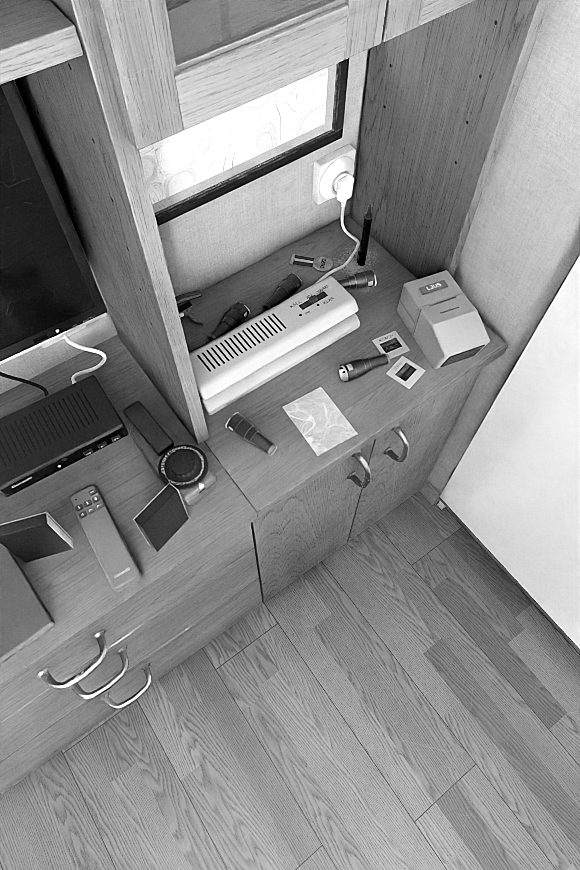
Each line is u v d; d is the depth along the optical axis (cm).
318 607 159.0
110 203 62.1
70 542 89.3
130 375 105.1
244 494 94.3
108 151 53.0
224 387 98.4
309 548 139.5
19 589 84.8
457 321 101.0
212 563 104.9
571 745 144.1
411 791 139.3
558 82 78.3
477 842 134.9
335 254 119.2
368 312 112.2
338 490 119.0
